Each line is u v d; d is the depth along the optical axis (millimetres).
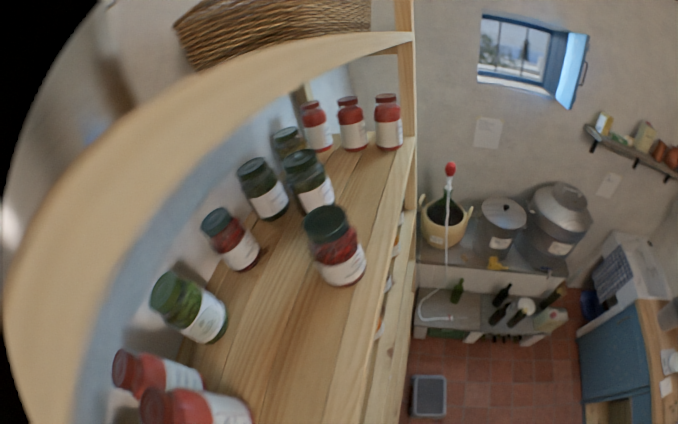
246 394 274
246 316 350
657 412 588
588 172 1097
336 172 571
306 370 298
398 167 564
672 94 410
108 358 154
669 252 1054
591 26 415
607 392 1103
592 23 398
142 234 235
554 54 708
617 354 1114
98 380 122
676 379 641
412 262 1242
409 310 1501
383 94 514
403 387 1581
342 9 207
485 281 1543
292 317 347
